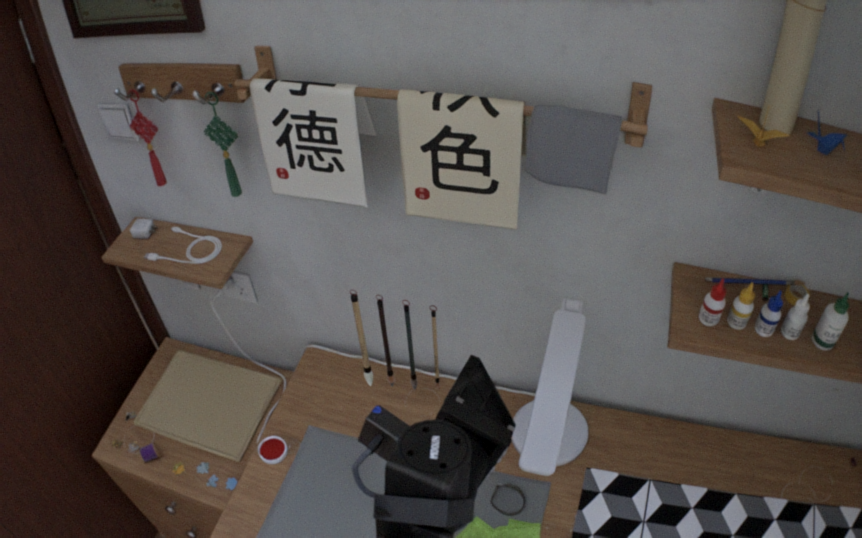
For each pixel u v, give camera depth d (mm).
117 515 1696
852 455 1165
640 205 977
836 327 836
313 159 991
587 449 1255
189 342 1710
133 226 1320
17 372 1267
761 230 928
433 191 963
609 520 1141
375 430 613
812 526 1068
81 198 1381
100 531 1622
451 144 897
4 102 1085
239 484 1237
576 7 787
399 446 520
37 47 1080
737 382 1180
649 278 1073
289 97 922
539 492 1196
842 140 667
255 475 1251
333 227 1221
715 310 901
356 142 944
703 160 883
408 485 507
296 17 921
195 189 1263
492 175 916
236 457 1417
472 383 674
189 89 1059
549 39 833
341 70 969
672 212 965
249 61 1003
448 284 1236
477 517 1164
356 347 1473
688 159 891
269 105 942
